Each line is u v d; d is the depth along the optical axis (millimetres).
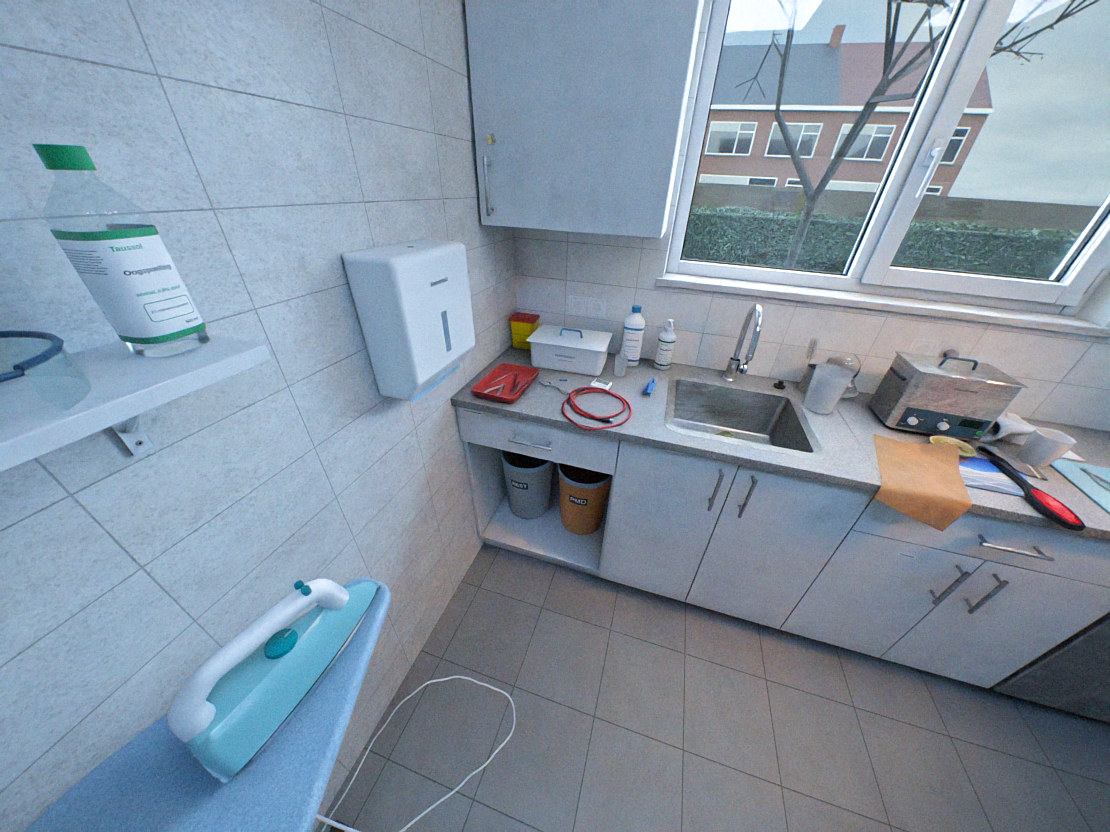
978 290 1217
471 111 1055
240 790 446
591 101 952
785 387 1399
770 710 1252
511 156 1073
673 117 920
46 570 425
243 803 436
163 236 472
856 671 1366
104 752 507
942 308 1200
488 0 905
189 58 462
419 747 1133
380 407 926
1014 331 1174
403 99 809
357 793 1039
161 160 456
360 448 885
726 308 1396
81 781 443
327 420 778
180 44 451
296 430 712
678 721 1217
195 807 431
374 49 716
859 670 1369
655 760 1130
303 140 620
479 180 1133
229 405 588
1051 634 1057
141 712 543
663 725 1206
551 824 1005
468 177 1104
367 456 913
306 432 734
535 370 1395
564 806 1036
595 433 1137
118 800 431
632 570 1464
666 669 1350
